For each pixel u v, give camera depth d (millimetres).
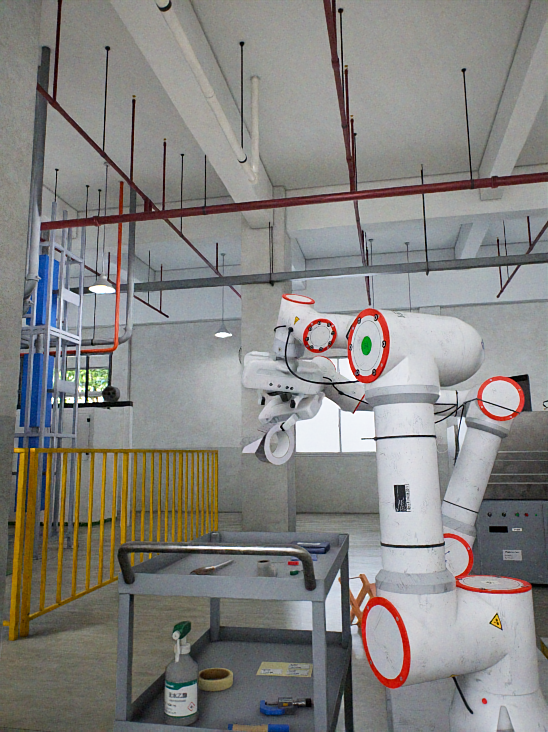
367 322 880
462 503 1457
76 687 2640
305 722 1277
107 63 5107
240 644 1806
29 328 6448
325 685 1139
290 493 7336
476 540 4656
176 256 10555
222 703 1379
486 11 4763
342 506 10115
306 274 7383
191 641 3272
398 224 7676
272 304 7569
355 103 5996
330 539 1841
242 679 1525
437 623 771
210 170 7375
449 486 1500
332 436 10504
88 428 8918
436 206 7490
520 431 4625
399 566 805
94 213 8502
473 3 4676
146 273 10956
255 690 1453
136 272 10513
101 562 4320
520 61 5086
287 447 1497
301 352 1371
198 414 10912
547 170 7277
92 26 4879
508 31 4993
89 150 6859
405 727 865
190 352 11143
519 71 5137
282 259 7641
